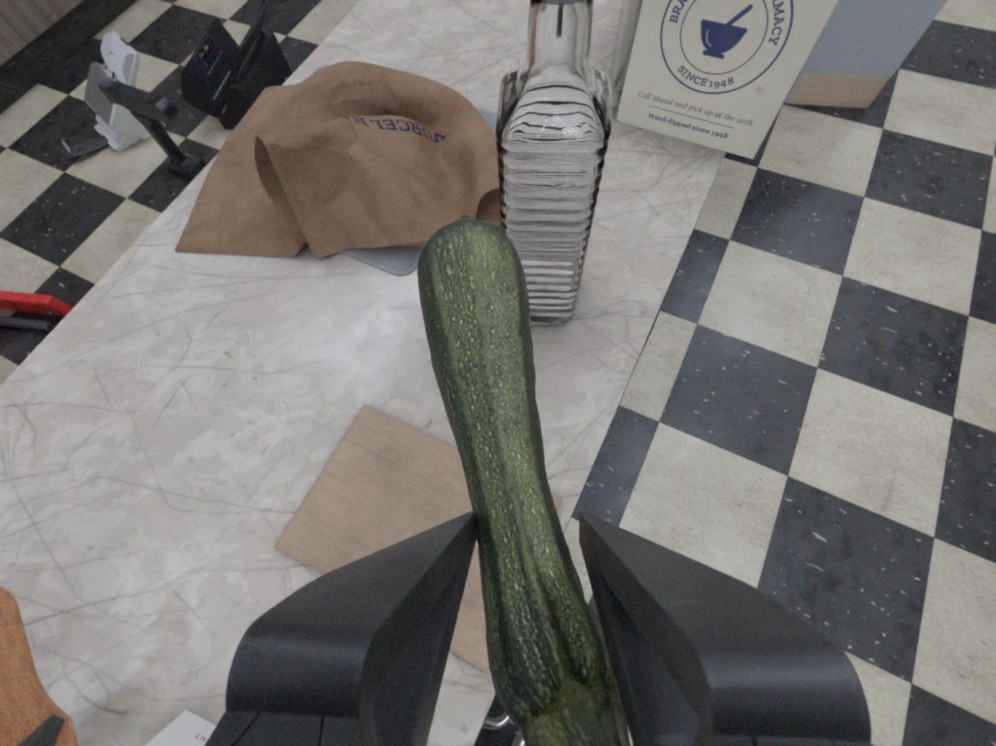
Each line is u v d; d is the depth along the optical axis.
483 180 0.432
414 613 0.086
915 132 1.458
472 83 0.542
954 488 1.050
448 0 0.607
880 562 1.002
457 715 0.305
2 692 0.257
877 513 1.040
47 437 0.402
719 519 1.057
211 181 0.503
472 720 0.303
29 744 0.245
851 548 1.016
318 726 0.063
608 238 0.444
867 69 1.409
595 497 1.093
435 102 0.490
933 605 0.965
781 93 0.413
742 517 1.055
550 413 0.381
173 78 1.805
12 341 1.375
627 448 1.133
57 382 0.423
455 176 0.482
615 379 0.388
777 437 1.120
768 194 1.402
